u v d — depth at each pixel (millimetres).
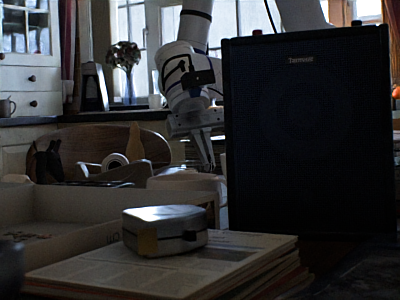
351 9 3154
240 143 702
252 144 697
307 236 675
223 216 852
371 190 660
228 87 703
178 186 794
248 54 695
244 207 703
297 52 680
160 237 466
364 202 653
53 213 866
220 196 824
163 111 2901
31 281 431
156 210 509
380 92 645
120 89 4003
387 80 639
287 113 681
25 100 3519
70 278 421
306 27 1711
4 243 166
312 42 678
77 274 431
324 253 616
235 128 703
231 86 703
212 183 811
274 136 687
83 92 3753
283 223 687
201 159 1389
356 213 657
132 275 421
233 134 705
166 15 5183
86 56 4061
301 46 682
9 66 3433
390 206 642
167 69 1464
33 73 3572
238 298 418
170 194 754
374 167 648
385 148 642
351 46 662
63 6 3908
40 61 3617
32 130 3216
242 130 711
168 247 469
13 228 820
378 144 646
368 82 648
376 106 646
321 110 667
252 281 441
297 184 679
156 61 1508
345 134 658
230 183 706
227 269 426
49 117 3274
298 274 500
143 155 1461
